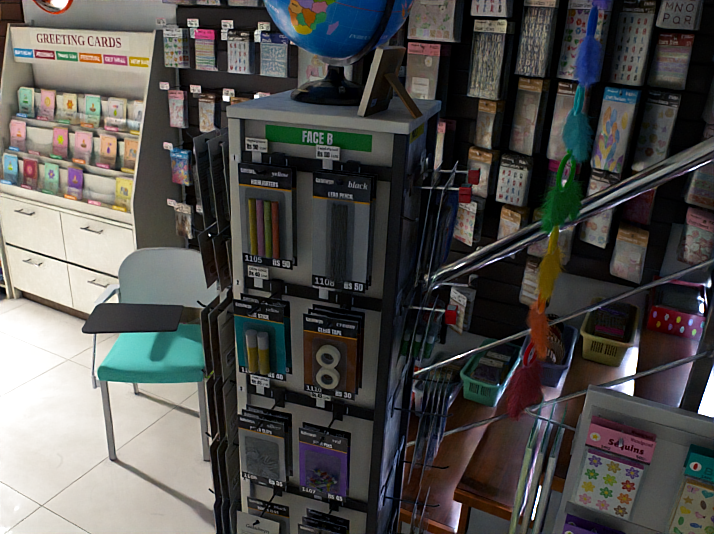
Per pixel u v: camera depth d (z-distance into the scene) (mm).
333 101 1137
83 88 3543
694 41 2105
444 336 2969
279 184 1043
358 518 1365
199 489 2464
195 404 3000
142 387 3109
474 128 2571
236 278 1203
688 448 858
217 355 1333
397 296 1157
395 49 1022
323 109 1086
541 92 2279
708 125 2123
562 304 2664
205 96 2948
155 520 2298
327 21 1048
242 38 2761
